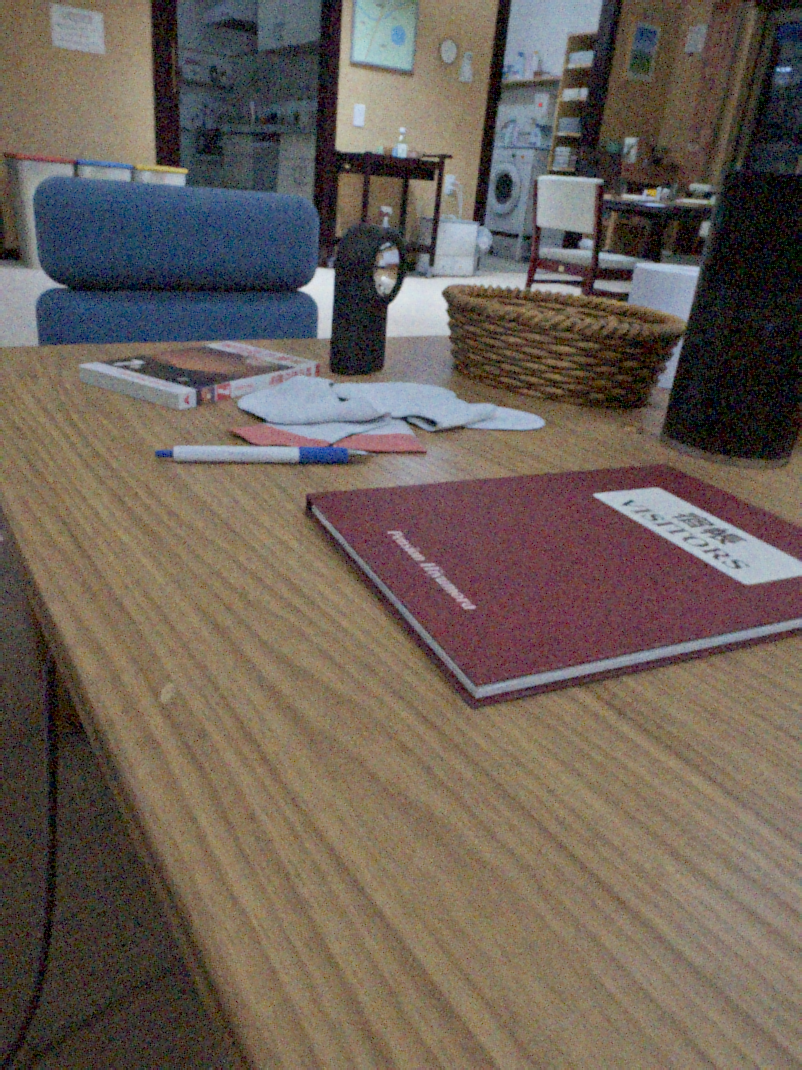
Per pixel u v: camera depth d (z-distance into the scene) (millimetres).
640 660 319
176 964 599
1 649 951
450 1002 182
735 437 582
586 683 307
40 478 447
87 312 1150
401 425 601
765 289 541
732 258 549
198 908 199
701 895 216
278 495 456
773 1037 181
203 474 476
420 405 617
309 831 225
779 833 241
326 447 509
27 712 850
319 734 264
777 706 304
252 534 404
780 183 517
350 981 184
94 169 3900
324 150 4886
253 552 385
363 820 231
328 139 4864
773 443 583
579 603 341
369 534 388
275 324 1313
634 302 834
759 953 201
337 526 393
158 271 1166
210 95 7449
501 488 465
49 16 3874
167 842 217
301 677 293
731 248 549
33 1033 543
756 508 473
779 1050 178
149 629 314
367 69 4836
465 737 270
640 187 6439
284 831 224
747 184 532
